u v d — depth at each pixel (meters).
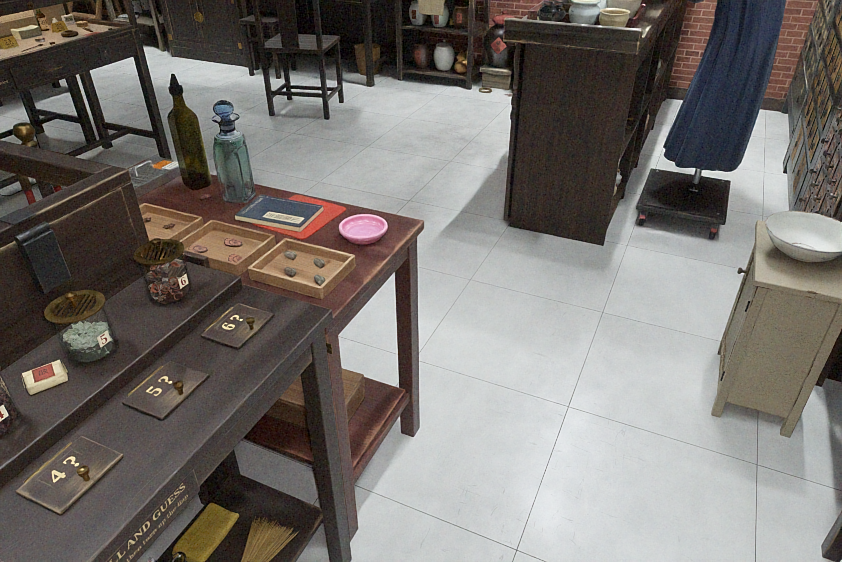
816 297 1.783
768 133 4.295
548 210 3.116
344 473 1.615
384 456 2.021
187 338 1.179
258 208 1.702
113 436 0.982
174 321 1.174
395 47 5.678
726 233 3.182
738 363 2.008
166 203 1.770
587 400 2.220
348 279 1.445
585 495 1.893
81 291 1.080
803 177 3.025
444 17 5.022
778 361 1.957
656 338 2.500
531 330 2.549
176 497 0.957
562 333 2.531
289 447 1.778
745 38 2.668
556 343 2.480
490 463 1.994
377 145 4.192
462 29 5.001
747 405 2.086
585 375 2.326
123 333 1.146
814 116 3.158
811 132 3.087
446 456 2.019
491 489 1.913
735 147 2.892
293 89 5.212
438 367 2.369
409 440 2.075
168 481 0.912
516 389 2.268
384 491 1.910
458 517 1.833
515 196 3.154
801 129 3.457
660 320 2.596
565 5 2.702
